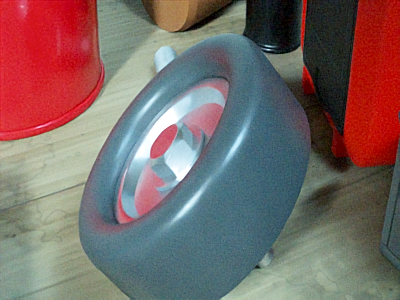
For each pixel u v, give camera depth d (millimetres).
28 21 196
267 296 160
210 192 122
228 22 285
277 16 254
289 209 132
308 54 227
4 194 190
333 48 200
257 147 127
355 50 179
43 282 162
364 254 171
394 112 181
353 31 180
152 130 165
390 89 177
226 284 131
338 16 193
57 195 190
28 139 213
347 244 174
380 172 200
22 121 210
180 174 144
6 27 193
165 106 166
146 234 126
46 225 179
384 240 168
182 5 262
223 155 123
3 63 199
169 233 124
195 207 122
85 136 214
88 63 223
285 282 163
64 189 192
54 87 211
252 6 258
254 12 258
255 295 160
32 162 203
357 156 192
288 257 171
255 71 134
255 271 167
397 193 160
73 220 181
